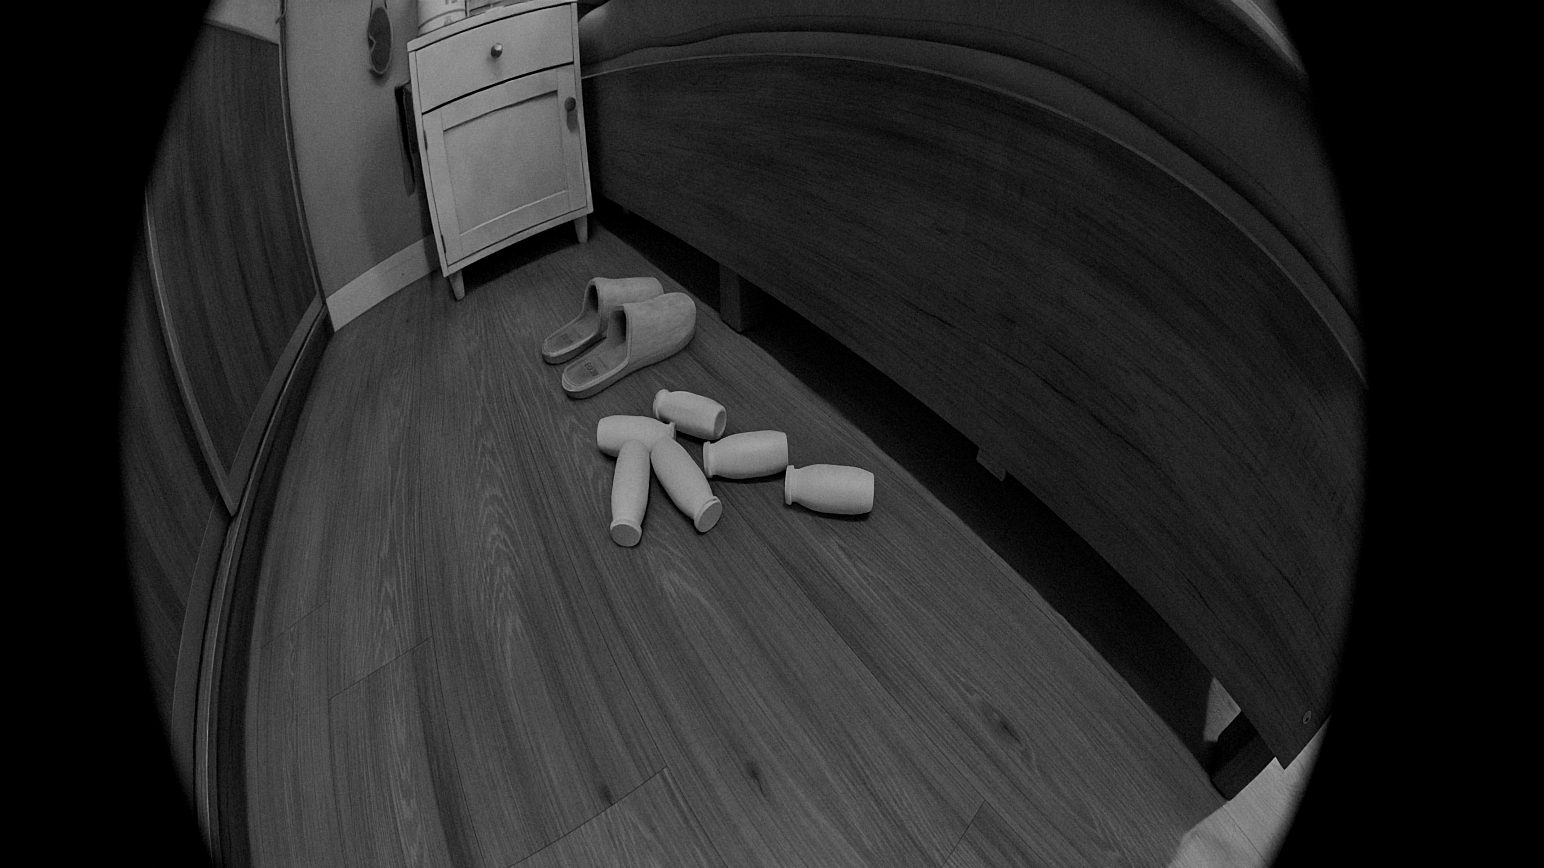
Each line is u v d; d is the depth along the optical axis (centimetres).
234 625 25.1
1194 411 19.9
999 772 28.7
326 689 29.2
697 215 73.7
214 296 28.3
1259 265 11.5
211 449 26.2
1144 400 24.2
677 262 100.8
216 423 28.6
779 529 48.9
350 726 27.6
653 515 50.4
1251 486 15.1
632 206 95.9
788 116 48.7
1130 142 21.1
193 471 21.4
